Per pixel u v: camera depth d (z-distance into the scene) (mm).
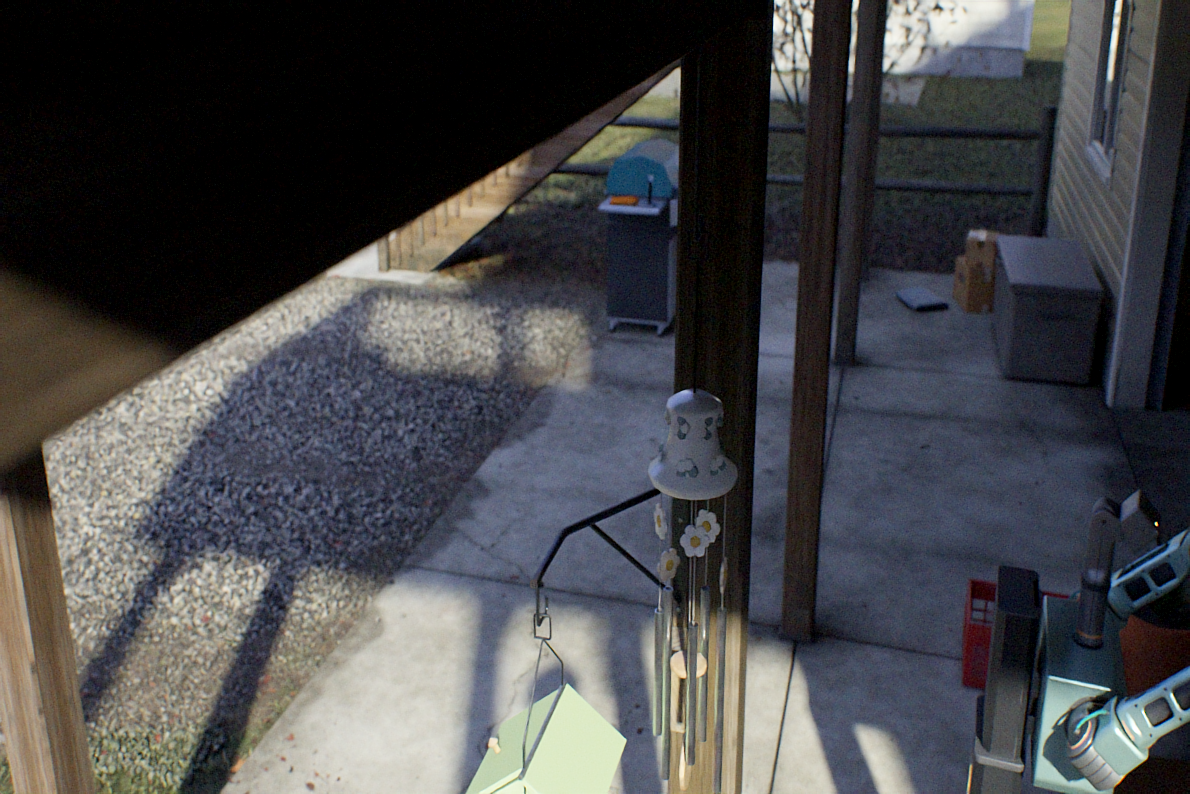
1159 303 6849
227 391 7350
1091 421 6894
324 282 9498
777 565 5378
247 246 441
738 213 1889
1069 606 2706
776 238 10862
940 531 5679
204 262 415
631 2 1003
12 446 330
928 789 4022
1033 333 7364
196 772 4135
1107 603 2730
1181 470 6294
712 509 2053
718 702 1745
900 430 6775
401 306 8923
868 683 4567
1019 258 7794
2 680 2699
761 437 6683
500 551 5494
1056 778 2520
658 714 1747
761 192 1935
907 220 11374
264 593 5179
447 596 5137
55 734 2745
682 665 1737
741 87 1831
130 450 6551
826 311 4399
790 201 12119
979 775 2648
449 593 5159
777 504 5929
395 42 553
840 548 5524
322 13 484
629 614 5002
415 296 9156
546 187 12682
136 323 380
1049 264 7661
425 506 5929
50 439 347
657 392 7310
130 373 379
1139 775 4074
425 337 8262
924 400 7188
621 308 8233
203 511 5884
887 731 4303
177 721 4373
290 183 468
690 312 1960
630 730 4300
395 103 558
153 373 391
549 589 5200
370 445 6613
